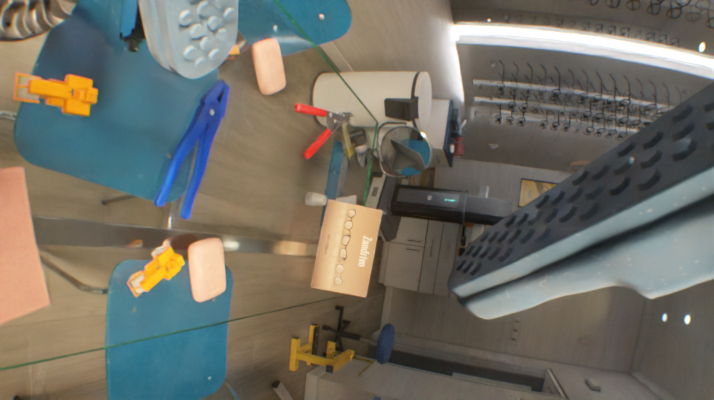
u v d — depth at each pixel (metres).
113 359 0.599
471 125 2.948
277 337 2.053
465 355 3.745
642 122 1.731
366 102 1.878
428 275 3.731
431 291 3.725
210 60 0.062
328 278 0.865
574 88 1.806
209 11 0.051
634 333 3.599
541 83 1.844
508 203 2.813
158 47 0.052
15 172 0.214
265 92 0.534
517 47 1.542
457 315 4.116
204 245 0.463
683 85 1.434
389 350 2.795
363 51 1.959
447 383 2.784
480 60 1.736
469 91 2.137
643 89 1.600
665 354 3.016
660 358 3.099
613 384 3.163
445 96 2.454
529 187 3.874
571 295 3.786
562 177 3.787
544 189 3.831
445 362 3.756
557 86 1.833
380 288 4.090
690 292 2.751
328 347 2.438
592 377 3.356
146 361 0.693
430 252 3.722
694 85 1.398
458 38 1.645
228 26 0.059
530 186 3.870
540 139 2.953
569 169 3.638
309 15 0.616
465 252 0.071
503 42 1.569
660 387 2.958
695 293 2.664
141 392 0.678
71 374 0.828
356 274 0.879
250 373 1.815
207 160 0.452
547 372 3.457
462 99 2.456
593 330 3.723
